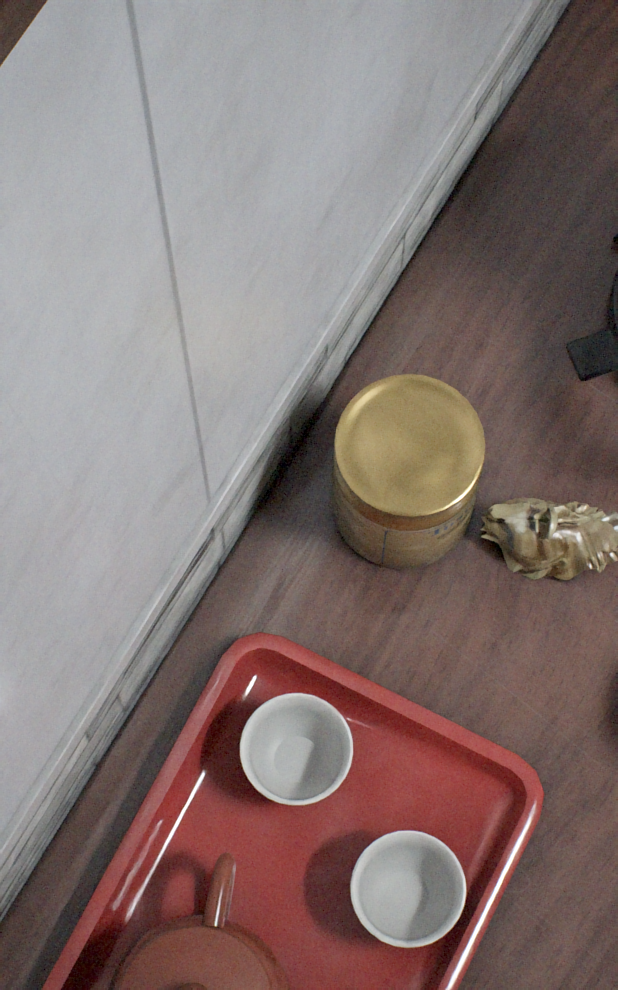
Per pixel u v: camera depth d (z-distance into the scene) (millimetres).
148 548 1001
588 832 1141
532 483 1201
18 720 935
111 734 1147
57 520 822
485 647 1172
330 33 823
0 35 479
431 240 1247
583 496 1199
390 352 1226
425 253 1245
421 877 1121
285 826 1137
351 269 1108
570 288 1238
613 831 1141
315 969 1114
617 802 1146
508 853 1118
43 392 719
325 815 1139
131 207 703
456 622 1177
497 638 1174
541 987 1116
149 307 786
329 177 950
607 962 1120
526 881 1133
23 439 725
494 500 1198
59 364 719
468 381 1220
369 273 1133
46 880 1133
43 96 578
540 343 1227
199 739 1139
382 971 1114
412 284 1239
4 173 581
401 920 1113
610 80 1280
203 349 898
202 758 1145
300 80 818
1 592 800
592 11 1294
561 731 1158
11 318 649
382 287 1209
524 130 1269
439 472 1093
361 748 1150
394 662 1170
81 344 731
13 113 565
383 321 1231
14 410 699
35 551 815
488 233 1249
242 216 843
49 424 745
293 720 1140
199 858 1132
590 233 1249
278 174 862
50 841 1143
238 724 1154
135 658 1099
